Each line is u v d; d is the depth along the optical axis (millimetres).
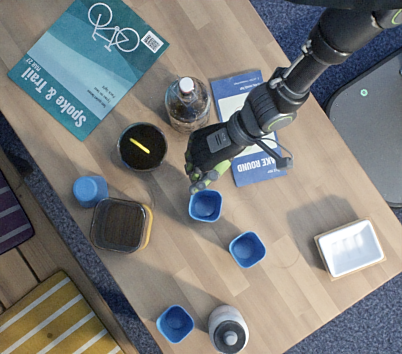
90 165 1532
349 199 1536
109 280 2256
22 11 1545
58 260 1810
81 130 1530
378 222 1534
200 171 1276
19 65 1534
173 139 1537
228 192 1533
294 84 1114
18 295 1804
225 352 1296
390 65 2051
